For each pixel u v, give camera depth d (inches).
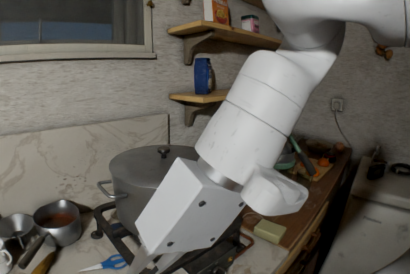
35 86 25.87
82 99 29.61
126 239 24.37
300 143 55.02
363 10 4.09
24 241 21.61
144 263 8.05
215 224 7.85
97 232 24.42
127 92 33.38
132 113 34.20
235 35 36.94
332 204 43.30
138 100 34.57
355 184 29.81
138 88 34.36
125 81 33.01
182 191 6.89
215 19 34.74
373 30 4.30
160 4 35.04
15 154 24.16
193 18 39.32
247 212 28.30
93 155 30.23
